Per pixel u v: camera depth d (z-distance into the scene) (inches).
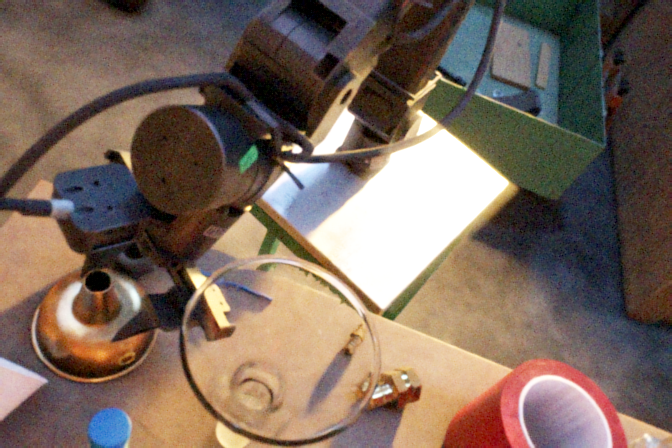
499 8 17.63
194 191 13.28
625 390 71.89
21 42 74.56
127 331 17.95
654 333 79.00
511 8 91.56
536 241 82.33
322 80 14.21
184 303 16.88
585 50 79.94
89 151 68.14
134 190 14.91
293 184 27.48
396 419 21.76
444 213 29.41
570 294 78.42
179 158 13.26
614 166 97.61
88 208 14.15
